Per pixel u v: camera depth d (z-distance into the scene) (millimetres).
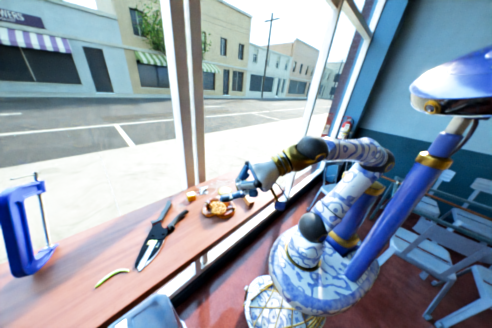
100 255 476
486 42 1680
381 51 2052
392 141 2419
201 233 573
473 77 294
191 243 535
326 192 1930
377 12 1969
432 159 374
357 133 2714
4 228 362
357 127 2601
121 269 442
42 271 427
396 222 458
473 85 282
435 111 329
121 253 486
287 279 598
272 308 967
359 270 573
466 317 1082
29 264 400
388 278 1491
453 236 977
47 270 430
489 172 1874
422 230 1092
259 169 348
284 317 982
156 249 498
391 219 464
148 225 585
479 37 1701
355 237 717
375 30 2041
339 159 404
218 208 642
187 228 587
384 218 480
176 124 719
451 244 1002
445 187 2154
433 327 1196
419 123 2172
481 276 1135
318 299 549
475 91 276
